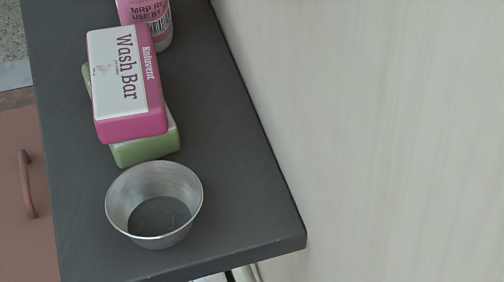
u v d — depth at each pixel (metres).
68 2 0.825
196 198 0.609
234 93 0.721
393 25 0.327
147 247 0.597
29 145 1.424
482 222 0.289
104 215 0.628
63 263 0.598
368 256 0.454
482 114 0.268
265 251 0.610
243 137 0.682
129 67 0.650
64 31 0.792
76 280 0.587
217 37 0.778
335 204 0.500
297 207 0.628
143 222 0.620
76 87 0.734
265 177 0.649
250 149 0.672
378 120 0.375
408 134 0.340
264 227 0.614
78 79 0.742
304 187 0.582
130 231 0.614
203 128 0.691
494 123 0.261
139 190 0.628
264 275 0.933
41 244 1.272
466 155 0.288
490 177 0.274
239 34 0.697
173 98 0.719
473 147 0.281
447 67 0.286
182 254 0.599
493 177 0.271
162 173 0.626
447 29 0.278
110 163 0.667
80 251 0.605
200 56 0.759
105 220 0.625
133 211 0.628
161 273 0.590
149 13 0.723
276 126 0.631
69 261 0.599
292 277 0.736
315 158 0.524
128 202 0.623
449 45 0.280
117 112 0.614
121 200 0.615
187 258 0.597
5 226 1.300
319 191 0.536
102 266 0.595
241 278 0.948
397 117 0.349
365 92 0.384
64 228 0.621
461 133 0.288
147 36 0.678
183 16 0.803
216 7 0.791
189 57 0.758
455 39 0.274
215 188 0.643
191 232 0.613
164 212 0.626
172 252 0.601
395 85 0.342
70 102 0.721
